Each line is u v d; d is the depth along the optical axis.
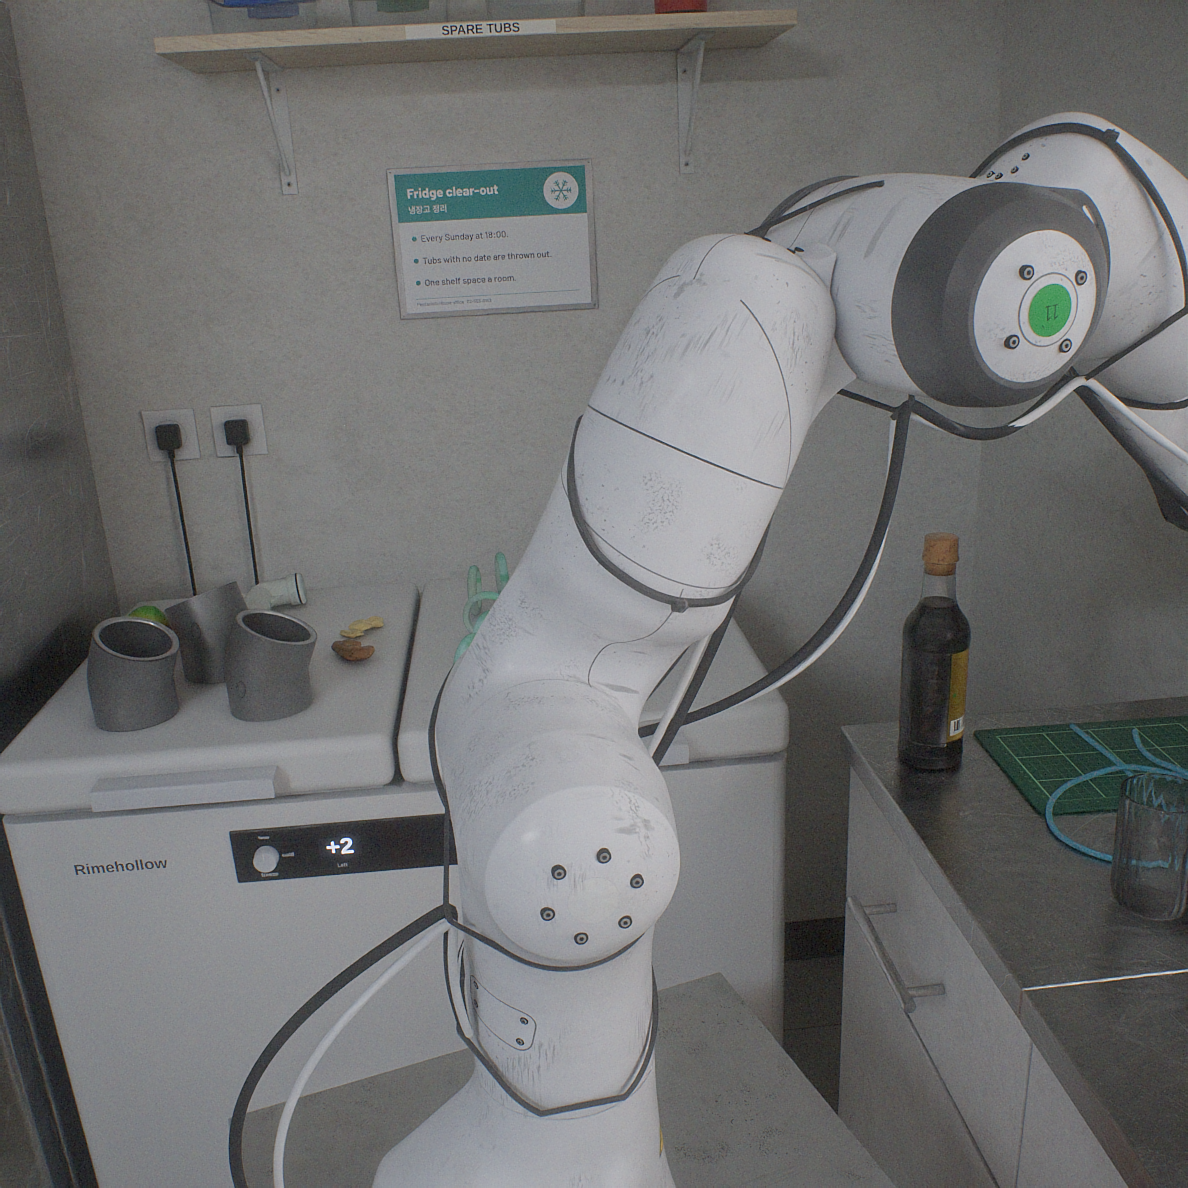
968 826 1.029
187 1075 1.401
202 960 1.349
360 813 1.303
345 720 1.318
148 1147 1.432
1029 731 1.195
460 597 1.726
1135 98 1.407
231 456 1.851
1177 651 1.414
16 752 1.277
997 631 1.951
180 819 1.287
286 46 1.474
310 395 1.838
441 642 1.546
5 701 1.416
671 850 0.524
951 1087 1.002
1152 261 0.576
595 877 0.501
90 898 1.310
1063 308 0.497
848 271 0.548
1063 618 1.709
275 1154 0.619
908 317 0.512
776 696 1.325
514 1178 0.643
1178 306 0.592
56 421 1.647
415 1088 0.855
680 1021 0.913
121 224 1.729
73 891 1.305
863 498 1.975
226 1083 1.410
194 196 1.726
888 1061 1.185
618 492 0.539
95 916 1.318
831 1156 0.773
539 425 1.886
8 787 1.250
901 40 1.739
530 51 1.644
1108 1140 0.698
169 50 1.462
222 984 1.362
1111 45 1.450
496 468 1.903
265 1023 1.385
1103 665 1.600
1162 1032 0.762
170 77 1.669
